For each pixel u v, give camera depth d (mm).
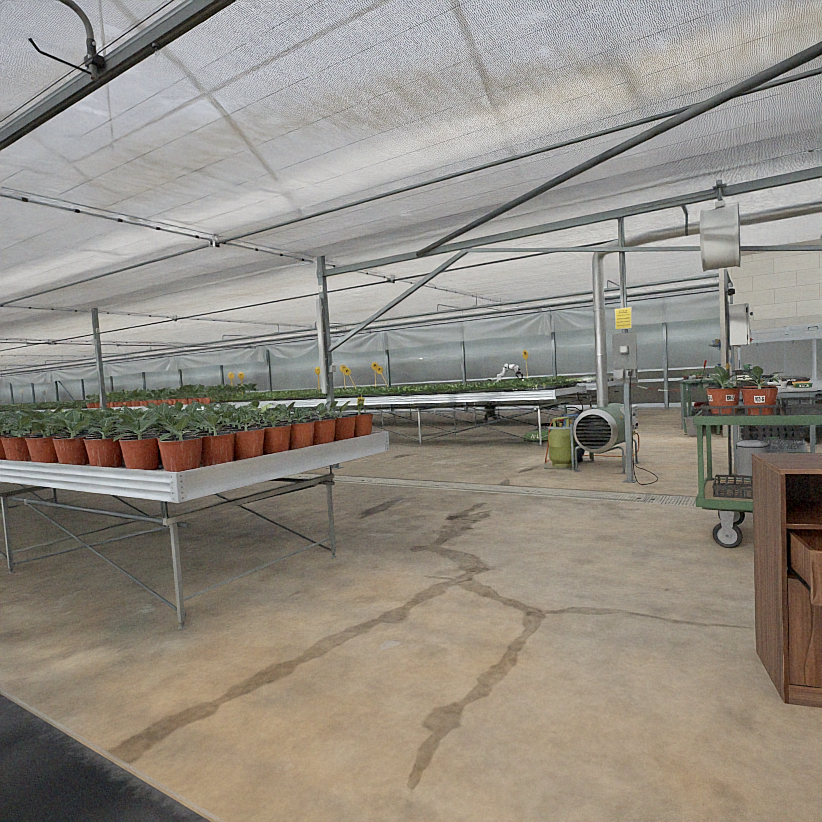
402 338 17753
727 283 5321
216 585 2810
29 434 3561
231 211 5105
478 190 4928
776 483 1794
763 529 1963
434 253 6257
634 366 5251
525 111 3488
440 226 6009
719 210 4327
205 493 2502
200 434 2732
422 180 4594
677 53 2928
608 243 5829
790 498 2048
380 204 5164
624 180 4872
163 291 8877
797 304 7537
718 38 2816
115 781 1608
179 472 2391
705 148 4248
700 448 3299
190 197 4665
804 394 4961
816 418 2969
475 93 3227
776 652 1863
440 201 5177
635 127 3816
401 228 6018
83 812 1495
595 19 2603
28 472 3149
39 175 4029
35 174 4009
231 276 8040
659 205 4970
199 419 3046
